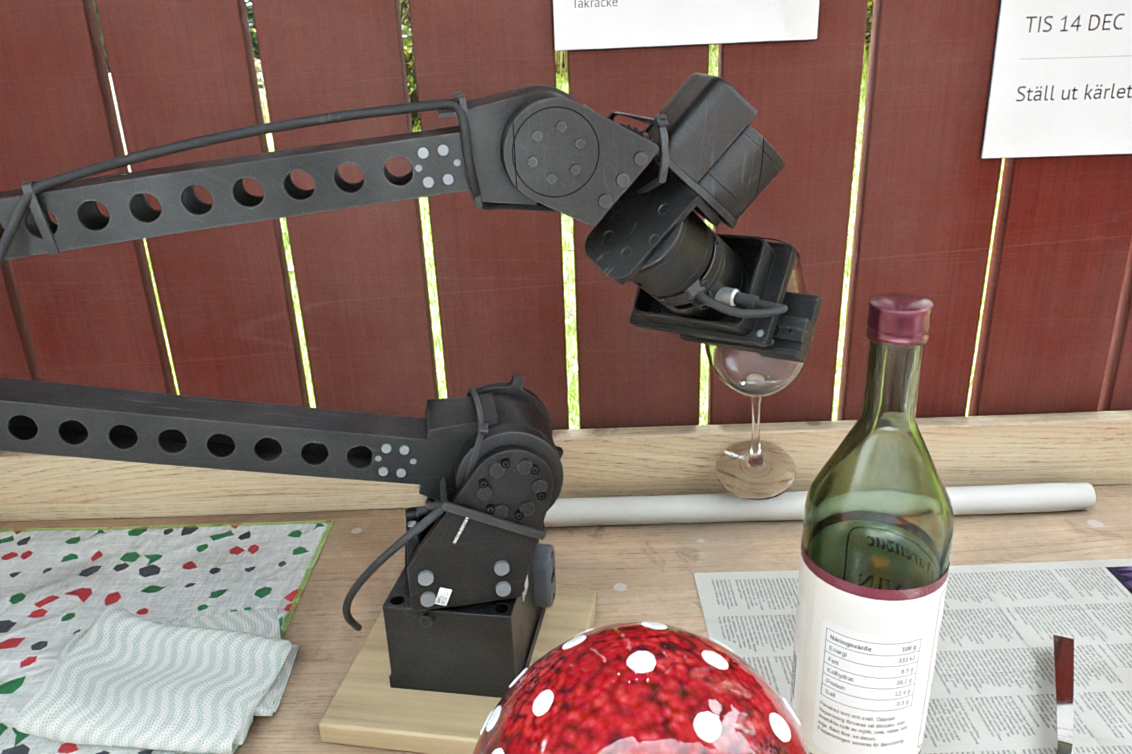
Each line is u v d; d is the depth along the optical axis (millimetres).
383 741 561
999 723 563
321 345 804
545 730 346
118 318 795
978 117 728
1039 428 809
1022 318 793
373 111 458
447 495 560
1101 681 593
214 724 565
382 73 716
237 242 768
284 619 692
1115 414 815
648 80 717
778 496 790
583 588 714
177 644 639
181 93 722
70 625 693
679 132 490
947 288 782
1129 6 692
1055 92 717
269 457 548
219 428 519
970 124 730
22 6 697
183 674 607
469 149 474
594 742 334
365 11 699
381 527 813
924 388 818
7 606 720
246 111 727
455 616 562
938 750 545
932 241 767
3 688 628
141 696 587
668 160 488
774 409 826
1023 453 818
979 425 808
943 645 634
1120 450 817
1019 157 740
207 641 638
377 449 540
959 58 711
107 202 464
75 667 607
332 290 784
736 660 379
